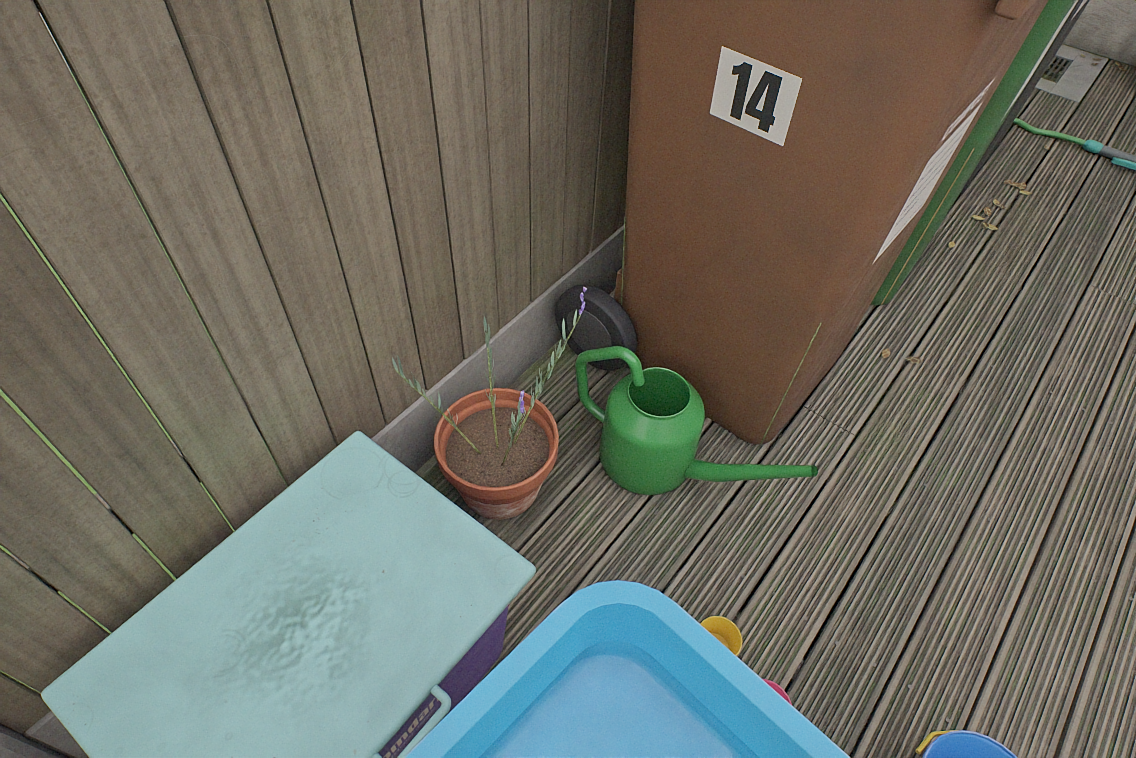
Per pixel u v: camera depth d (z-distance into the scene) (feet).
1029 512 4.737
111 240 2.445
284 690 3.001
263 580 3.285
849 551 4.520
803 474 4.044
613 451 4.548
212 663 3.059
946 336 5.669
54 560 2.934
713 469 4.519
